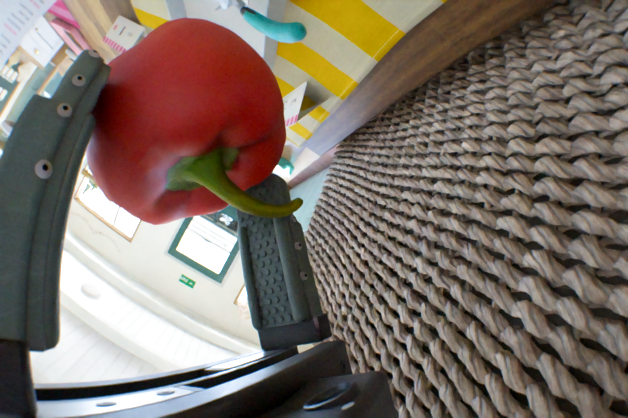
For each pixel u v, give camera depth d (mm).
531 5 66
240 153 90
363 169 323
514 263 90
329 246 313
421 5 105
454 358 99
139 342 1970
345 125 284
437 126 188
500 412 56
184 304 3727
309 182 2888
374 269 206
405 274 164
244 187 107
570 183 70
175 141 57
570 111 70
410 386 113
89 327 1720
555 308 59
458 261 124
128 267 3432
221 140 76
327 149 374
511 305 79
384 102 211
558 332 52
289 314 91
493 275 100
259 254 106
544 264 68
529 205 87
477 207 123
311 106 275
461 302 107
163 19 209
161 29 56
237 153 90
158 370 1939
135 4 188
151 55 51
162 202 80
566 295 59
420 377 108
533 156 93
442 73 204
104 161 51
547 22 82
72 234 3012
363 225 253
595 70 54
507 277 86
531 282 71
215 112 58
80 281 2238
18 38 100
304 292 94
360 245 250
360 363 160
